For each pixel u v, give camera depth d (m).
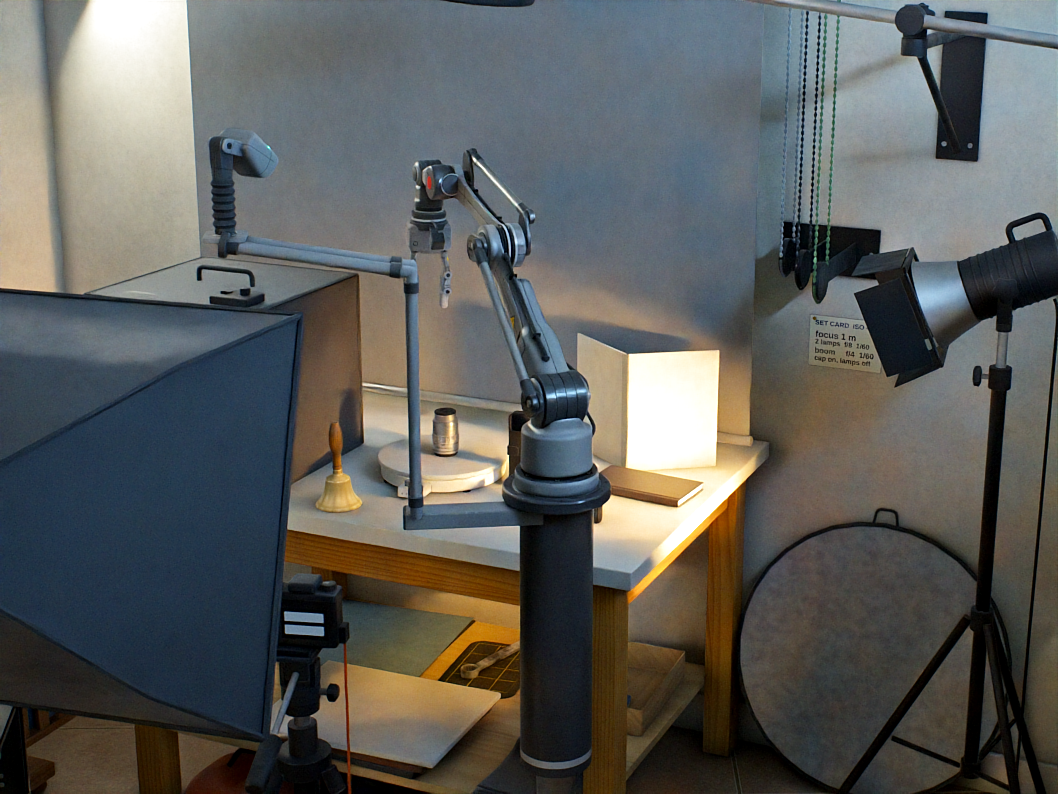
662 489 3.017
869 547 3.304
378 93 3.337
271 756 2.159
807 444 3.328
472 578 2.859
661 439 3.157
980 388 3.166
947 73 3.039
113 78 3.753
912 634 3.274
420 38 3.272
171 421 1.761
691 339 3.208
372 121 3.358
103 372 1.764
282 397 1.880
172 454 1.764
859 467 3.297
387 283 3.437
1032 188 3.038
